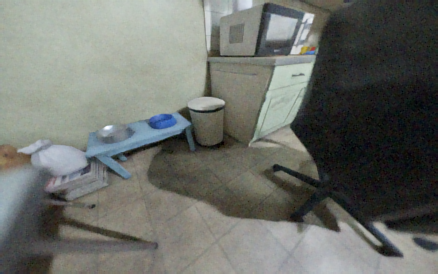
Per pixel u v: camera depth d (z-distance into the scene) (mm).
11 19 476
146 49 751
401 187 237
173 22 744
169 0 678
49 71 601
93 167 795
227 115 1188
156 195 783
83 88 703
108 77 733
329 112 413
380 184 270
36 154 618
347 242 578
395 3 209
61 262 535
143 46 735
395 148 242
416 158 213
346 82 328
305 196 765
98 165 870
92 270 514
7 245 122
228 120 1216
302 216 611
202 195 779
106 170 932
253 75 755
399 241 579
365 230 616
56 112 702
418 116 203
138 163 1016
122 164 1009
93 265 526
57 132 759
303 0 1130
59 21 534
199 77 1056
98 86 733
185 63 924
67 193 723
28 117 655
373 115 276
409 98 210
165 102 1025
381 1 226
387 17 221
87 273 507
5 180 173
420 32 185
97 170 820
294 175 820
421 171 209
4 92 567
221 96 1115
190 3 734
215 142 1160
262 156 1065
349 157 346
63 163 665
